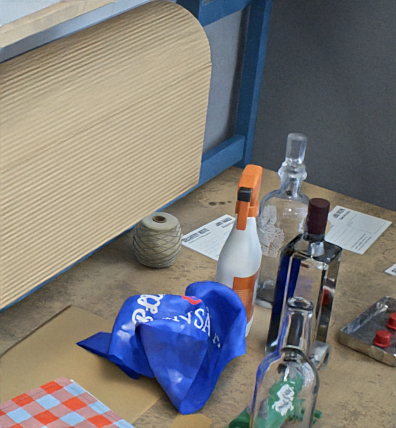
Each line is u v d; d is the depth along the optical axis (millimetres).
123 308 1849
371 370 1877
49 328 1945
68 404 1771
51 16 1367
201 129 1838
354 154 2443
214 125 2415
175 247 2098
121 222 1736
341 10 2355
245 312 1818
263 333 1955
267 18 2339
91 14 1951
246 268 1868
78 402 1776
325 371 1870
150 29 1717
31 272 1590
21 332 1933
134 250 2125
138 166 1723
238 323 1801
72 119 1559
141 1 2057
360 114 2405
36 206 1549
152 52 1693
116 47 1656
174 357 1765
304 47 2430
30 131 1499
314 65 2430
